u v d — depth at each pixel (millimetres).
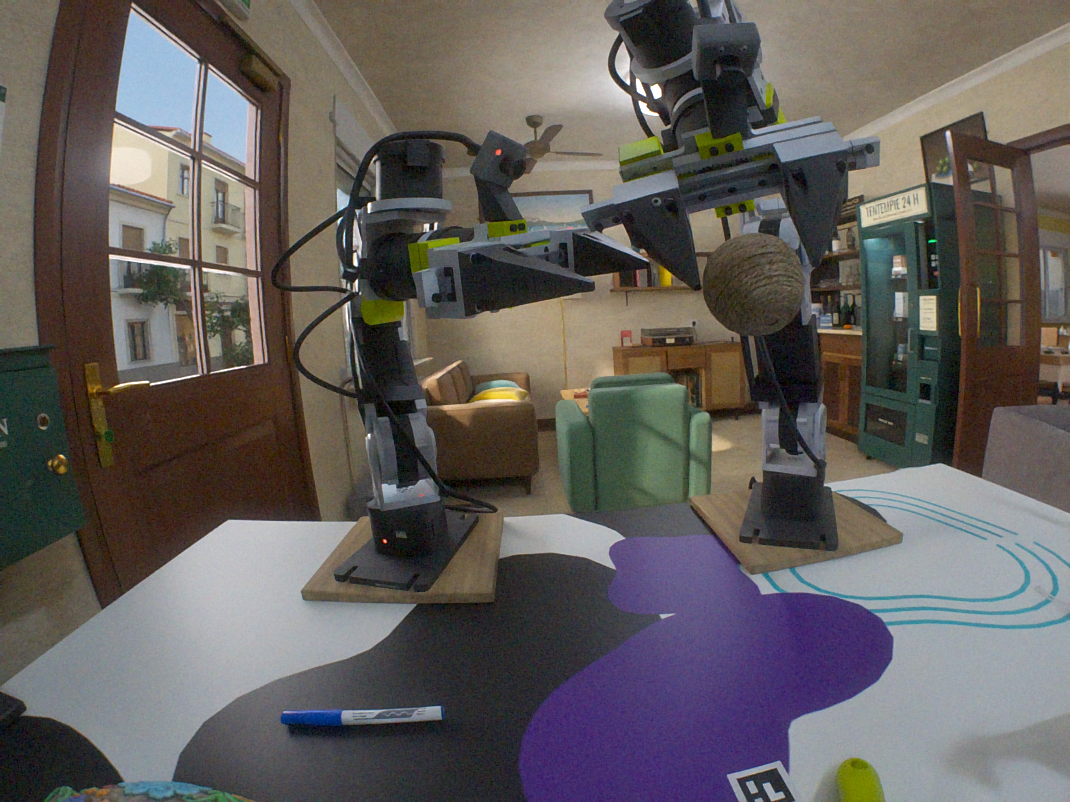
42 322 622
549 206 4555
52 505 536
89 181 722
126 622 405
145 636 387
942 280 2113
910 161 2820
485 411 2819
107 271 811
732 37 206
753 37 203
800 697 304
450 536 622
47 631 548
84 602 656
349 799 239
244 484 1366
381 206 351
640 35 266
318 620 458
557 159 4380
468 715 328
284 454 1659
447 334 4697
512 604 494
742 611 436
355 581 513
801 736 264
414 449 532
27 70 500
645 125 435
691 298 4740
